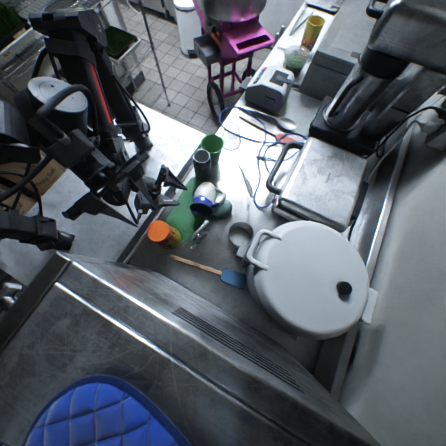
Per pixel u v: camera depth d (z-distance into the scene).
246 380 0.209
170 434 0.181
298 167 0.621
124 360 0.214
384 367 0.402
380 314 0.472
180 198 0.709
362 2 0.847
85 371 0.210
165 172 0.522
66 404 0.181
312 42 0.896
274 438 0.194
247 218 0.635
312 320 0.385
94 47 0.402
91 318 0.226
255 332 0.492
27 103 0.235
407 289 0.438
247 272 0.541
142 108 0.808
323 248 0.429
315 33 0.861
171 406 0.202
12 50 0.914
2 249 0.620
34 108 0.238
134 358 0.214
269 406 0.202
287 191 0.593
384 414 0.361
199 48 1.451
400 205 0.590
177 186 0.556
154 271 0.587
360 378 0.441
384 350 0.420
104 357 0.214
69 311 0.228
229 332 0.333
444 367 0.313
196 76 2.157
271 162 0.764
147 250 0.651
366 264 0.557
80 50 0.352
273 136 0.803
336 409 0.243
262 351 0.330
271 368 0.262
